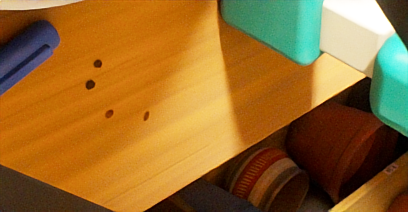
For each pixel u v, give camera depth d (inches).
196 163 14.96
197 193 79.00
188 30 12.72
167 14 12.12
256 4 12.07
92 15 10.91
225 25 13.42
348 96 99.55
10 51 9.74
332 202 96.43
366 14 11.09
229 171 84.73
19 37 9.87
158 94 12.96
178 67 13.01
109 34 11.36
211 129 14.76
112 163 12.95
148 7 11.70
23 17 10.00
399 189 81.27
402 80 10.40
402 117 10.76
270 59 15.11
